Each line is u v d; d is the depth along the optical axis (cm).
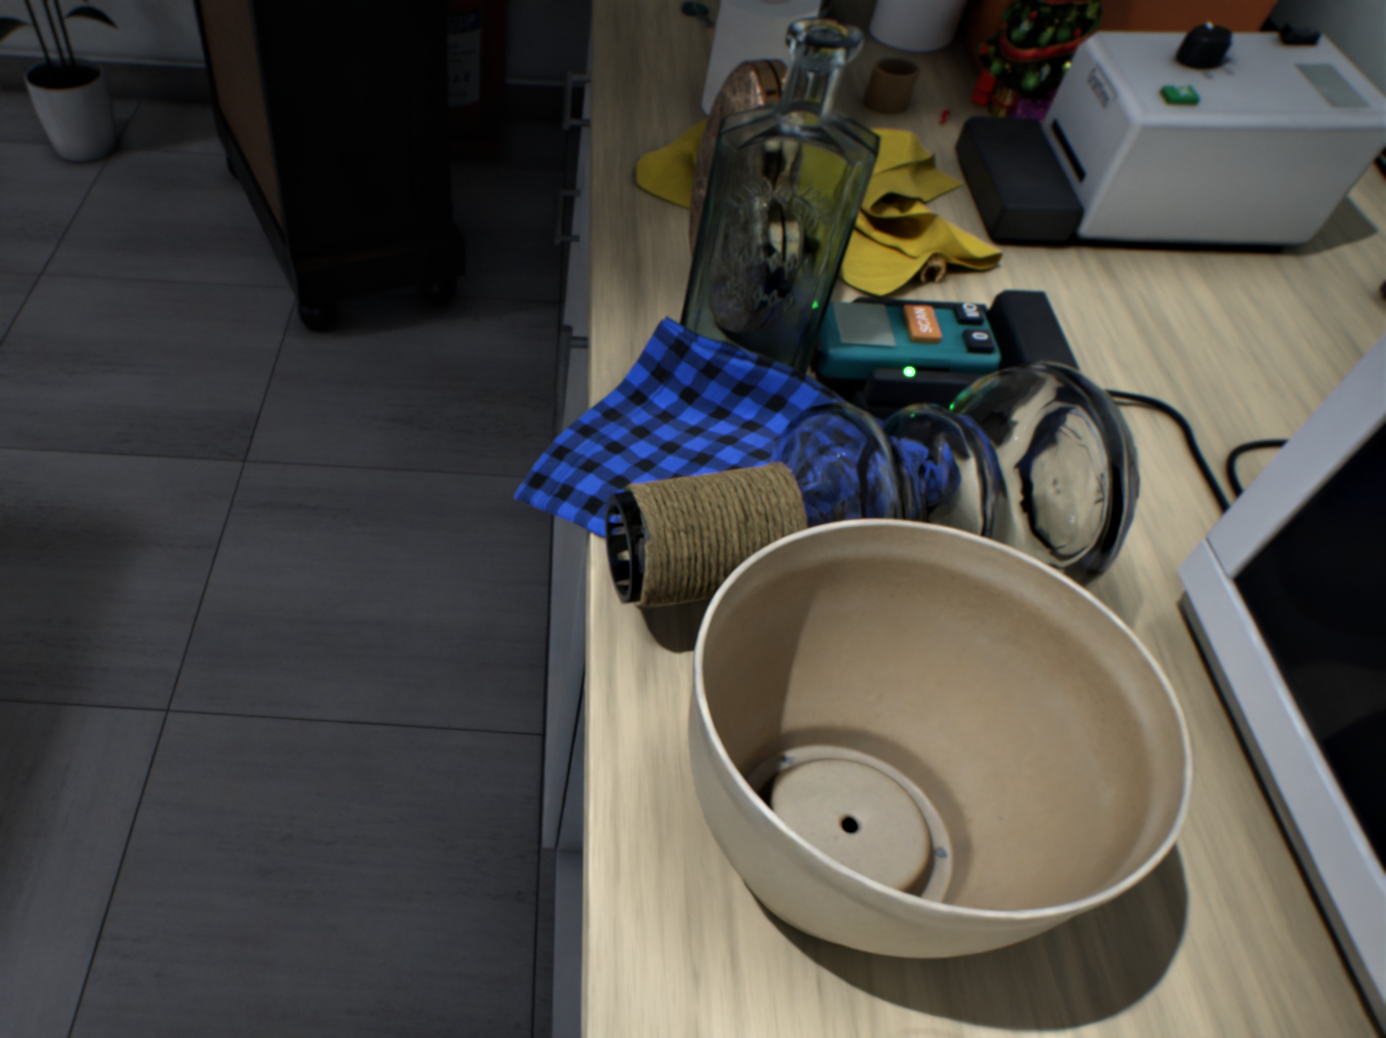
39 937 133.3
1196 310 64.6
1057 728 37.5
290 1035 126.6
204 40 223.5
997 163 69.2
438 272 209.6
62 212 238.4
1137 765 33.6
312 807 145.7
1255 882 40.9
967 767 40.7
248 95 195.4
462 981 131.2
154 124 264.7
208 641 163.1
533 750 152.3
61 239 231.9
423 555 175.3
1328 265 67.8
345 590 170.2
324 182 189.1
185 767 149.1
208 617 166.1
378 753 151.3
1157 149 63.0
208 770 148.9
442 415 197.5
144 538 176.3
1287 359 61.7
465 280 225.2
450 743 152.7
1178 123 62.0
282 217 193.7
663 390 56.2
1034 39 74.8
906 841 39.8
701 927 39.2
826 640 41.0
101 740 151.6
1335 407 38.7
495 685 159.2
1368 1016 37.8
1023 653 38.1
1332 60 65.7
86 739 151.6
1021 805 38.5
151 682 158.1
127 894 137.1
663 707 45.4
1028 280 66.3
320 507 181.7
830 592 39.4
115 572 171.5
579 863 130.5
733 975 38.1
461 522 180.2
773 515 42.2
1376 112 61.7
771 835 30.3
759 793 42.2
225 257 228.7
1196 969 38.7
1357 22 80.6
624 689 45.9
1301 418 58.4
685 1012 37.3
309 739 152.5
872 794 41.0
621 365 60.0
